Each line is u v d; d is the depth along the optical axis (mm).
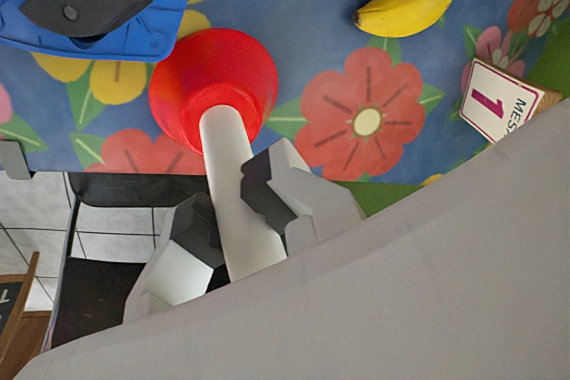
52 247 1062
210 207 91
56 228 1010
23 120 139
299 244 51
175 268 79
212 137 117
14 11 94
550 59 285
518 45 218
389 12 148
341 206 51
